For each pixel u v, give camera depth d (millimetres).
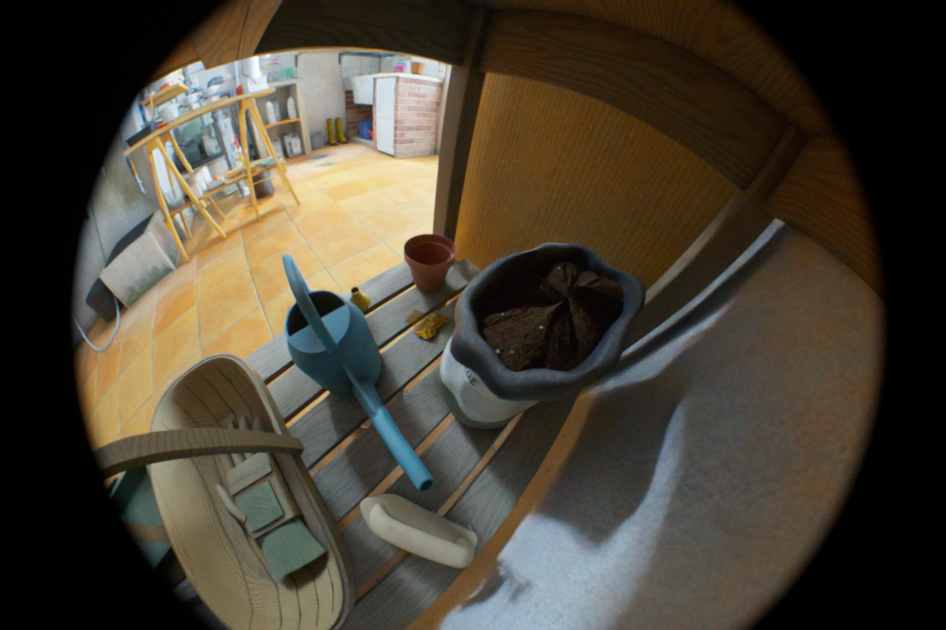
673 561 67
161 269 465
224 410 199
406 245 412
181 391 143
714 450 105
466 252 647
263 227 885
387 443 177
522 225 471
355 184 1339
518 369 147
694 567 52
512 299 203
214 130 637
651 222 292
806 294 70
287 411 260
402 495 243
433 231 523
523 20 144
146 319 365
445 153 359
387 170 1598
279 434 158
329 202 1135
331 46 103
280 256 795
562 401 385
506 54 194
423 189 1455
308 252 848
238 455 169
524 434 335
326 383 238
